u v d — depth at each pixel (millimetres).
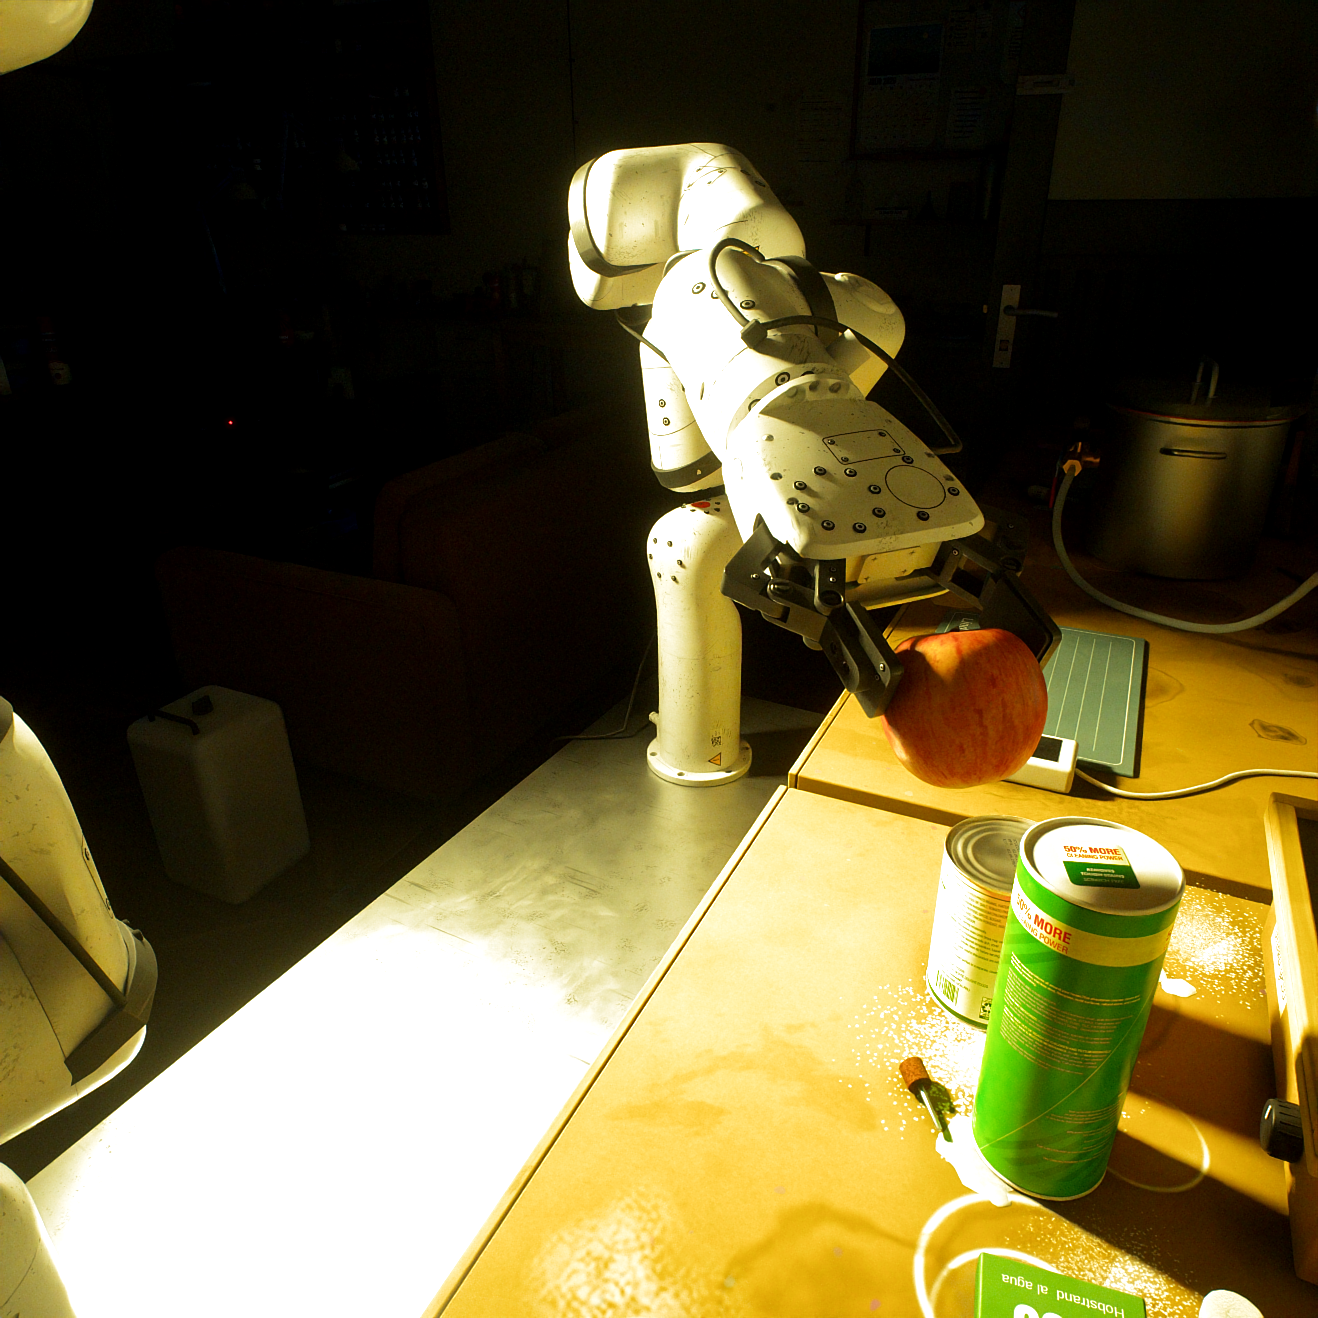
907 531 429
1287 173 2141
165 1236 630
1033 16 2165
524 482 2096
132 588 3114
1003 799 774
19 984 419
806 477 441
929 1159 487
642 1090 526
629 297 873
